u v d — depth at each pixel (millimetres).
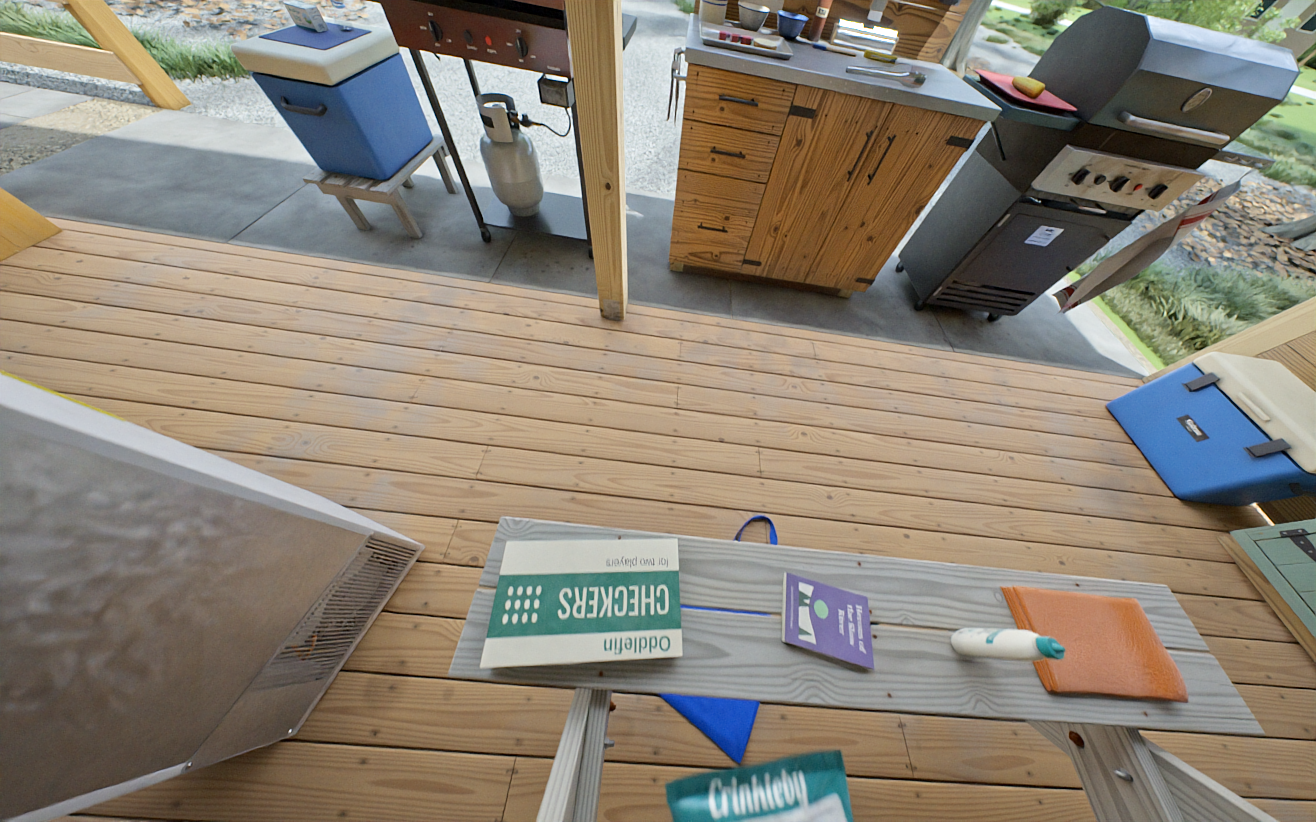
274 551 619
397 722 825
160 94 2132
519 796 785
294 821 723
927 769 902
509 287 1698
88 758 467
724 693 586
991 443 1541
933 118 1229
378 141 1507
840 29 1381
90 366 1207
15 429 345
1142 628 694
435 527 1069
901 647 658
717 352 1636
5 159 1744
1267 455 1278
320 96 1314
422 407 1286
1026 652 548
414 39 1167
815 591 678
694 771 845
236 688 627
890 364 1742
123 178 1775
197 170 1890
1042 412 1690
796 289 1989
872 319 1925
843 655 624
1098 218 1481
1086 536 1343
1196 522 1445
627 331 1637
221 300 1435
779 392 1549
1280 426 1257
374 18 3720
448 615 952
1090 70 1233
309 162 2070
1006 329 2034
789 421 1468
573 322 1624
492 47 1169
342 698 835
